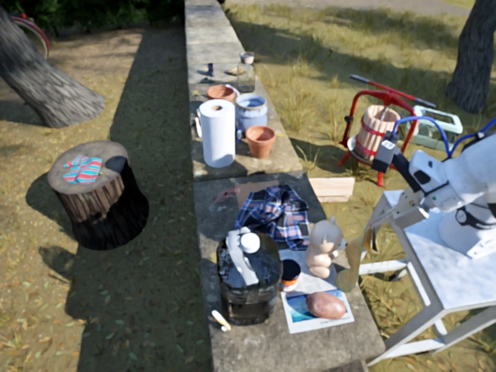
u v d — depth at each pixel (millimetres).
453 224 838
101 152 1634
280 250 880
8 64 2068
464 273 784
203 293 781
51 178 1465
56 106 2462
